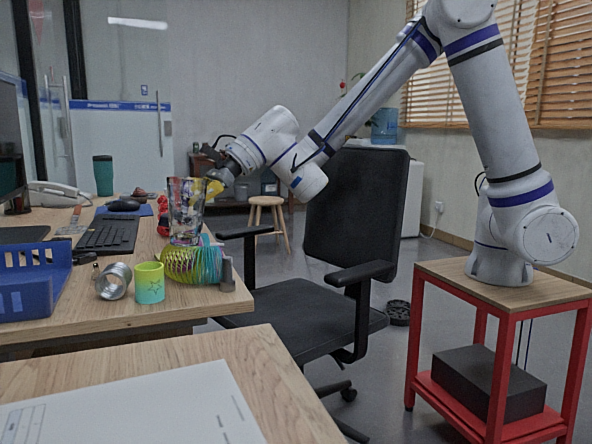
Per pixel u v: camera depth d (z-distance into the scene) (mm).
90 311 707
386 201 1327
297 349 1127
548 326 2288
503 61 1013
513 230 1085
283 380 522
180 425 440
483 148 1086
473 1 967
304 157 1112
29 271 878
